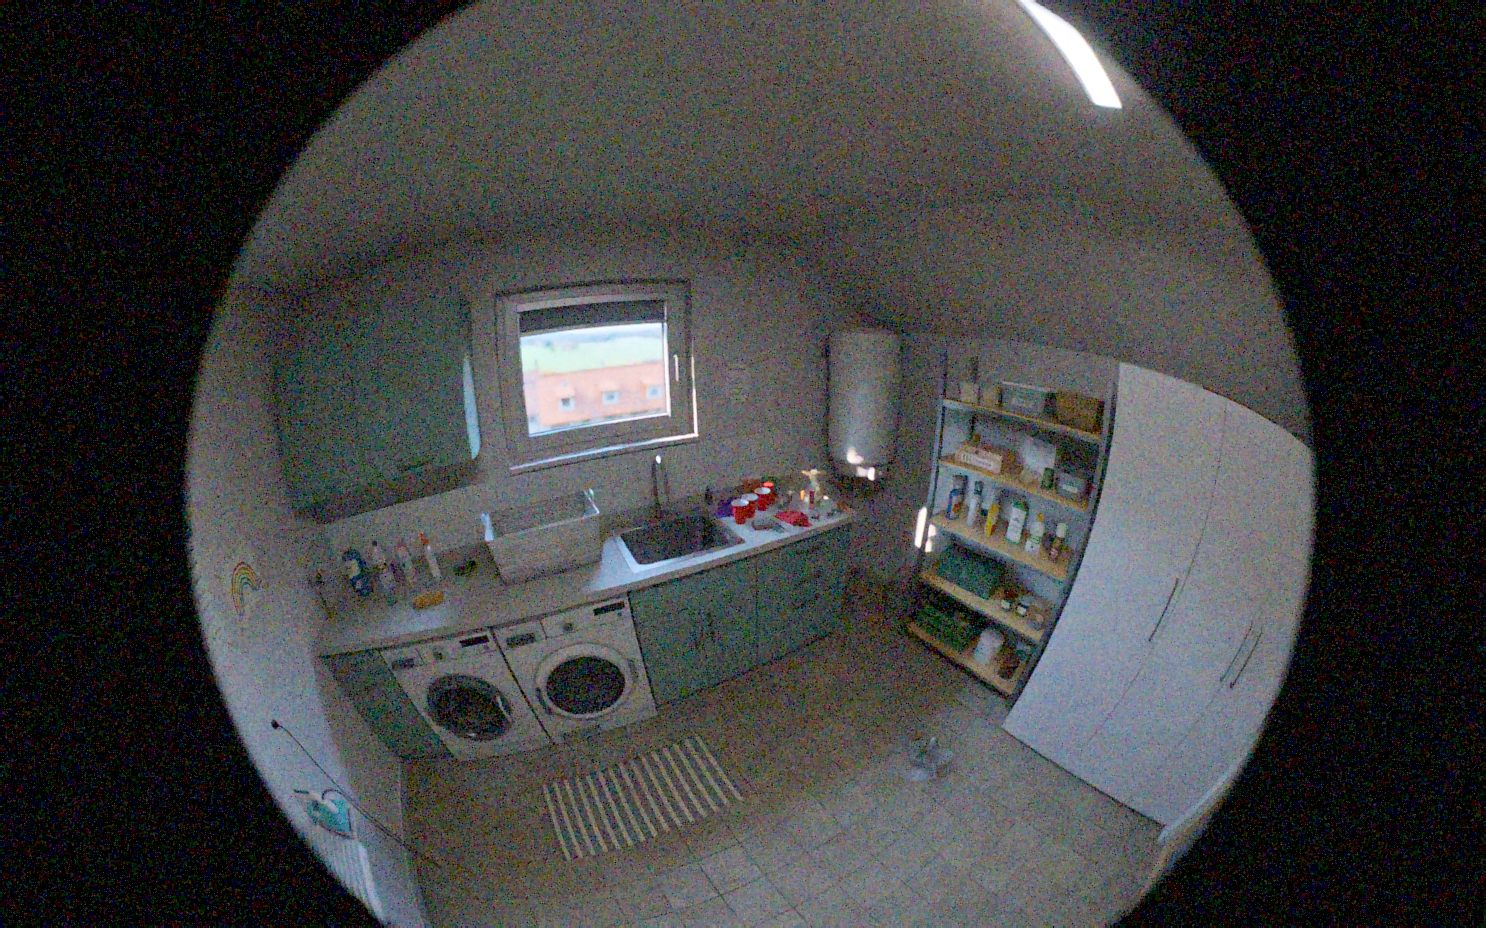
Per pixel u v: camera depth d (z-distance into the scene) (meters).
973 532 1.818
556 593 1.351
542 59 0.264
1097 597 1.022
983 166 0.730
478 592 1.304
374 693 0.916
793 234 1.862
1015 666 1.640
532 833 0.989
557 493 1.775
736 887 0.897
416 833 0.674
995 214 1.026
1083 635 1.074
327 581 0.978
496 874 0.697
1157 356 0.884
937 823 1.072
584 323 1.658
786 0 0.195
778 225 1.704
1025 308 1.382
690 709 1.859
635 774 1.427
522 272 1.355
